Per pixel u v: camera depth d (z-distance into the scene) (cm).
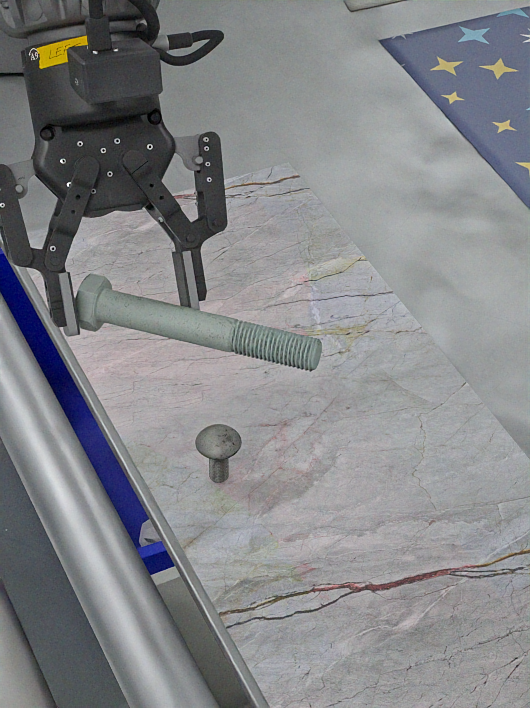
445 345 118.9
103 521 105.4
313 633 98.6
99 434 242.7
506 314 121.6
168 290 123.0
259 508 106.3
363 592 101.1
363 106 142.6
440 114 141.8
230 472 108.7
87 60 80.6
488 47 150.1
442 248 127.5
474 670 96.7
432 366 116.9
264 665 96.8
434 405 113.9
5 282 234.9
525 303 122.6
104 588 101.4
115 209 90.2
